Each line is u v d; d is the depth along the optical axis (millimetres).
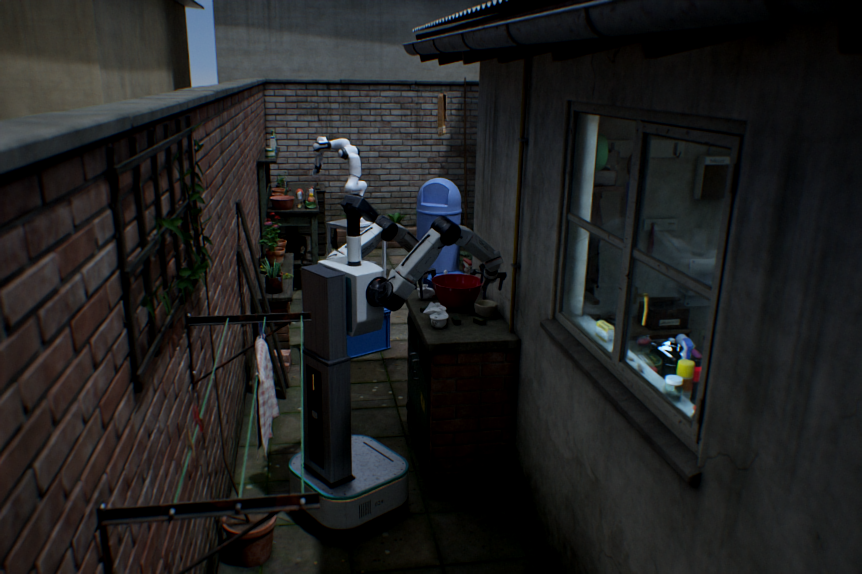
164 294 1981
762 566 1665
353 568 3163
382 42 9587
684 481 2002
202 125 3135
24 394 1085
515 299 3570
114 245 1612
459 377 3521
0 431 993
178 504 1451
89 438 1393
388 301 3045
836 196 1393
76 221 1355
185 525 2393
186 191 2536
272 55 9418
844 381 1389
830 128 1402
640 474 2270
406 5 9496
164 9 9094
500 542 3352
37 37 5925
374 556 3243
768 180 1595
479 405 3581
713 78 1793
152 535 1884
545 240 3092
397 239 3657
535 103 3161
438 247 3070
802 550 1526
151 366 1953
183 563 2324
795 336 1524
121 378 1640
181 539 2320
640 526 2283
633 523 2332
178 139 2345
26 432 1083
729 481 1785
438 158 8950
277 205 6807
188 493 2447
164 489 2076
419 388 3884
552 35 1775
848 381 1378
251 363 5277
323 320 3116
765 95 1595
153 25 8368
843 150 1371
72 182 1334
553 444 3081
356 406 4690
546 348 3129
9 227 1062
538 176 3155
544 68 3029
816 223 1450
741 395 1723
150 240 1991
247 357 4938
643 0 1258
